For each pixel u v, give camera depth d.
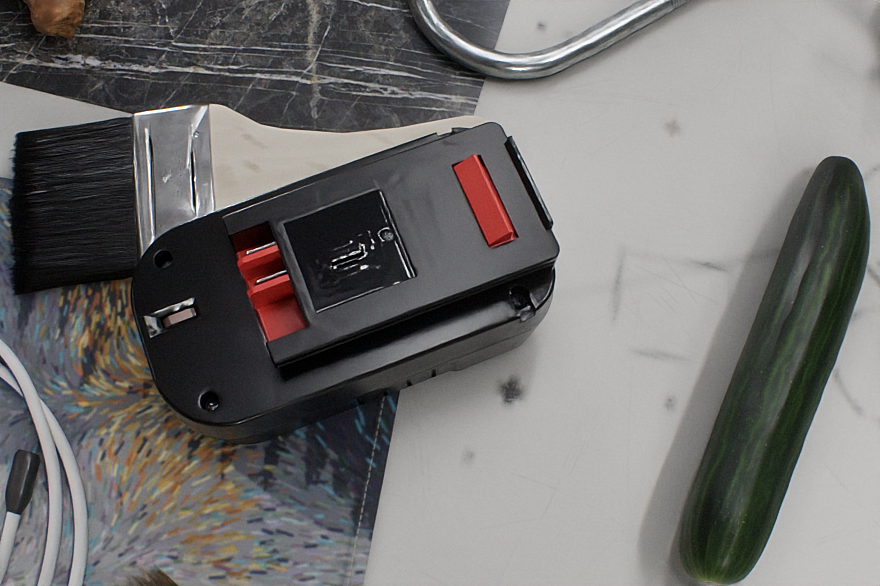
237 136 0.402
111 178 0.394
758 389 0.350
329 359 0.329
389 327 0.333
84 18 0.440
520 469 0.374
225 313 0.334
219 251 0.341
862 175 0.421
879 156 0.425
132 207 0.390
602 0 0.449
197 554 0.357
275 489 0.367
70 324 0.387
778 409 0.345
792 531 0.367
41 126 0.420
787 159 0.423
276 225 0.328
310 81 0.429
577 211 0.411
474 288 0.323
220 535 0.360
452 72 0.432
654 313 0.397
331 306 0.319
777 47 0.443
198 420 0.321
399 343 0.332
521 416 0.381
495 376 0.386
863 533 0.366
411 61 0.434
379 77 0.430
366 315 0.318
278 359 0.313
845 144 0.427
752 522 0.333
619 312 0.396
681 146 0.423
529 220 0.331
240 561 0.357
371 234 0.328
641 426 0.381
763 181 0.418
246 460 0.370
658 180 0.417
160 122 0.403
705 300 0.399
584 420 0.381
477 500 0.370
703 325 0.395
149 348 0.329
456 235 0.328
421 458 0.375
